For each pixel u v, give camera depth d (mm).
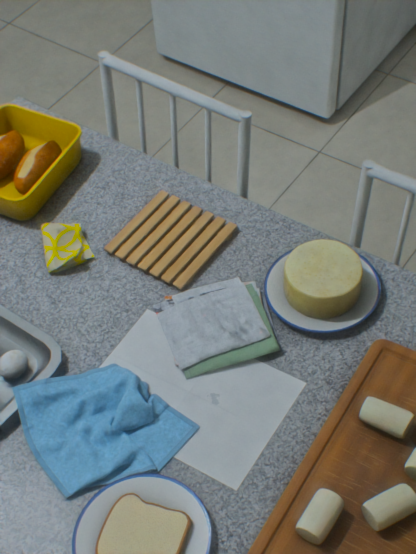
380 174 1360
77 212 1532
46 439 1249
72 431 1258
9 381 1320
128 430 1253
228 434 1241
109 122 1688
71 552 1149
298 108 2830
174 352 1325
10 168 1577
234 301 1366
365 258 1425
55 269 1452
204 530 1140
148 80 1543
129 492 1184
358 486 1152
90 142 1641
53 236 1465
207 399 1279
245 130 1477
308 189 2606
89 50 3087
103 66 1594
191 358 1307
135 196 1547
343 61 2613
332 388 1277
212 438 1238
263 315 1348
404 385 1243
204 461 1217
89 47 3098
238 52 2750
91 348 1350
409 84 2862
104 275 1439
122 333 1364
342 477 1162
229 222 1475
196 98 1499
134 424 1243
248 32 2666
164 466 1217
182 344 1331
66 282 1435
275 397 1273
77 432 1251
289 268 1339
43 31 3170
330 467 1172
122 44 3097
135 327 1369
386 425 1174
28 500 1199
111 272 1442
